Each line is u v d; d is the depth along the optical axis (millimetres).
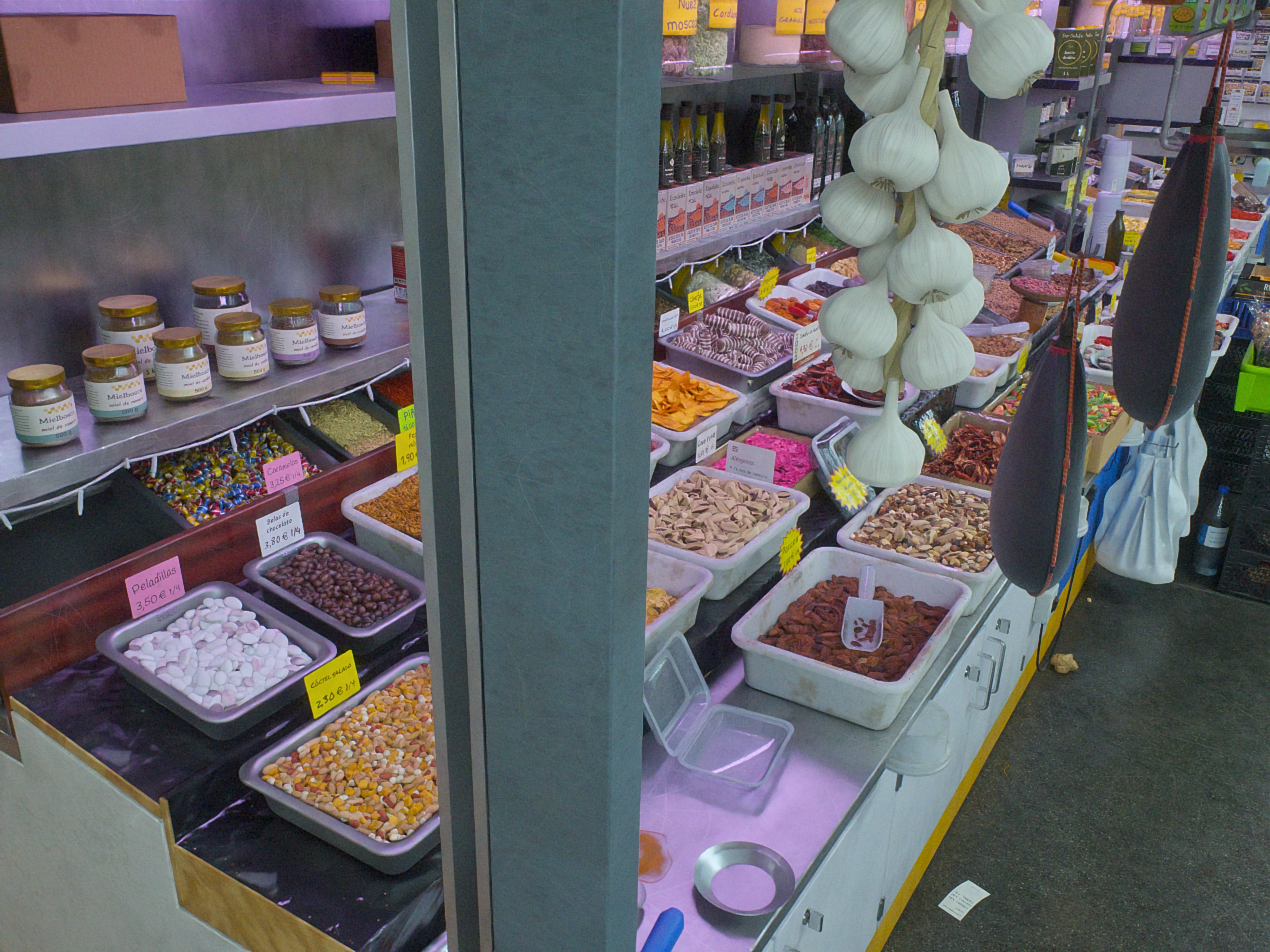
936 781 2333
